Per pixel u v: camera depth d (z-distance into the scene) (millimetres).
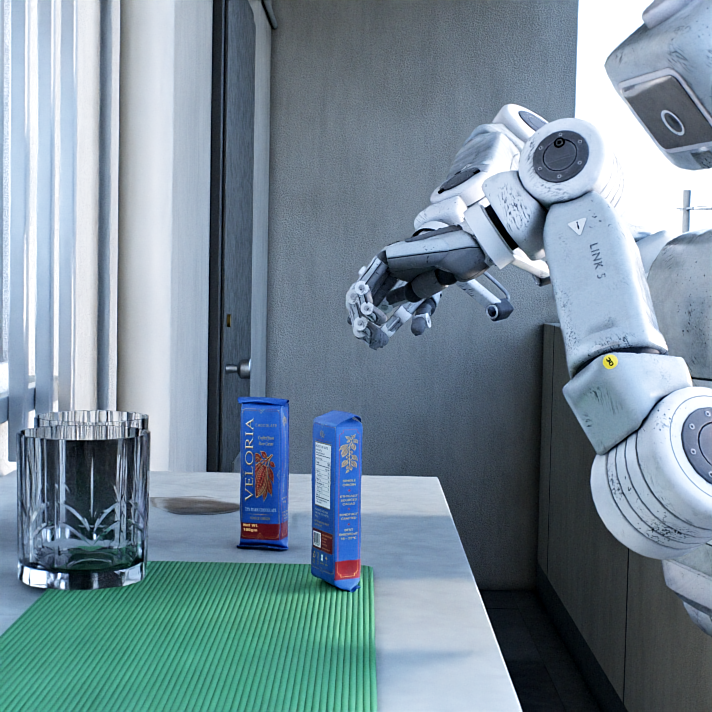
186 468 2953
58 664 710
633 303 797
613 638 3730
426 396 5330
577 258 822
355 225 5290
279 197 5285
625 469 775
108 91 1979
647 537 785
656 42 991
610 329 793
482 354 5319
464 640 789
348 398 5332
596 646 3993
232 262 3523
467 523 5360
